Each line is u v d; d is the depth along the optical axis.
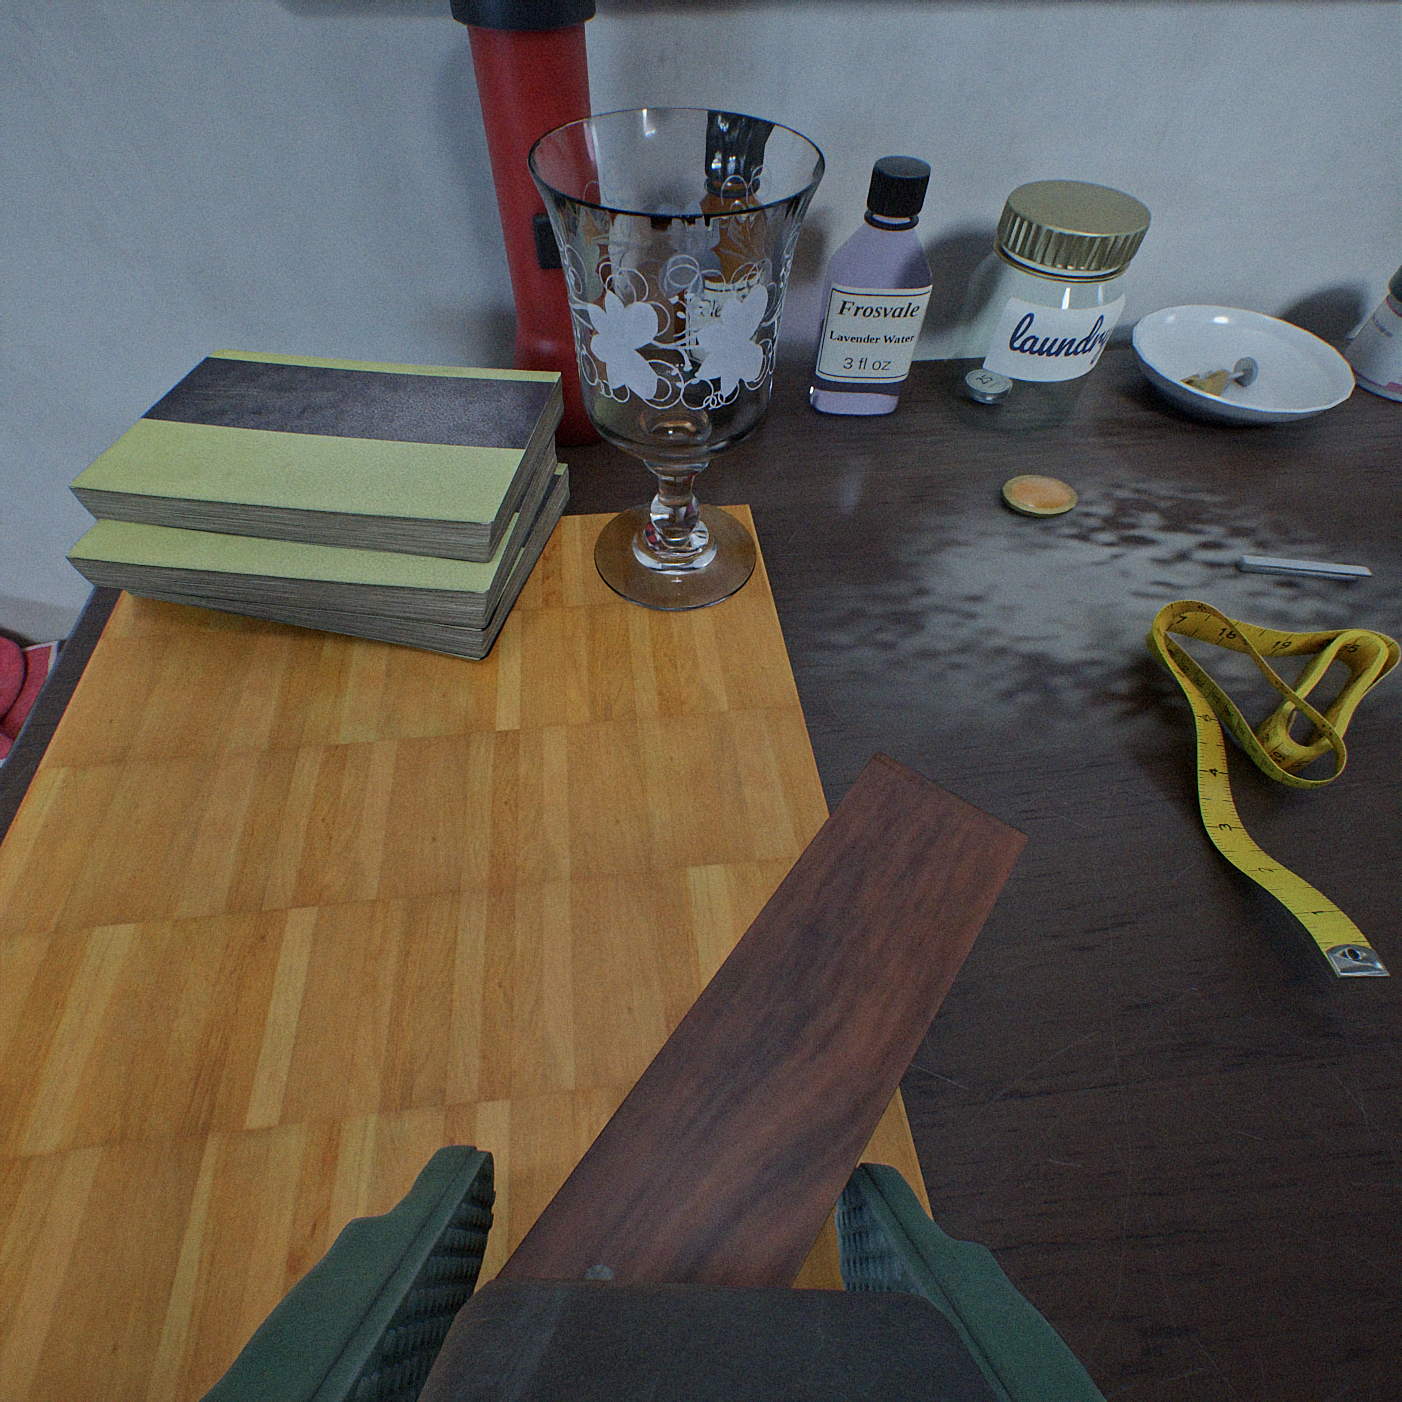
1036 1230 0.183
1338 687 0.287
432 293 0.396
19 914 0.225
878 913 0.156
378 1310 0.092
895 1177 0.138
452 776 0.256
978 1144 0.194
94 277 0.372
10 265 0.363
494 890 0.232
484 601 0.259
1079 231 0.309
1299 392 0.395
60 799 0.249
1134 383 0.417
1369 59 0.356
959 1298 0.099
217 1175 0.186
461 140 0.342
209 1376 0.164
